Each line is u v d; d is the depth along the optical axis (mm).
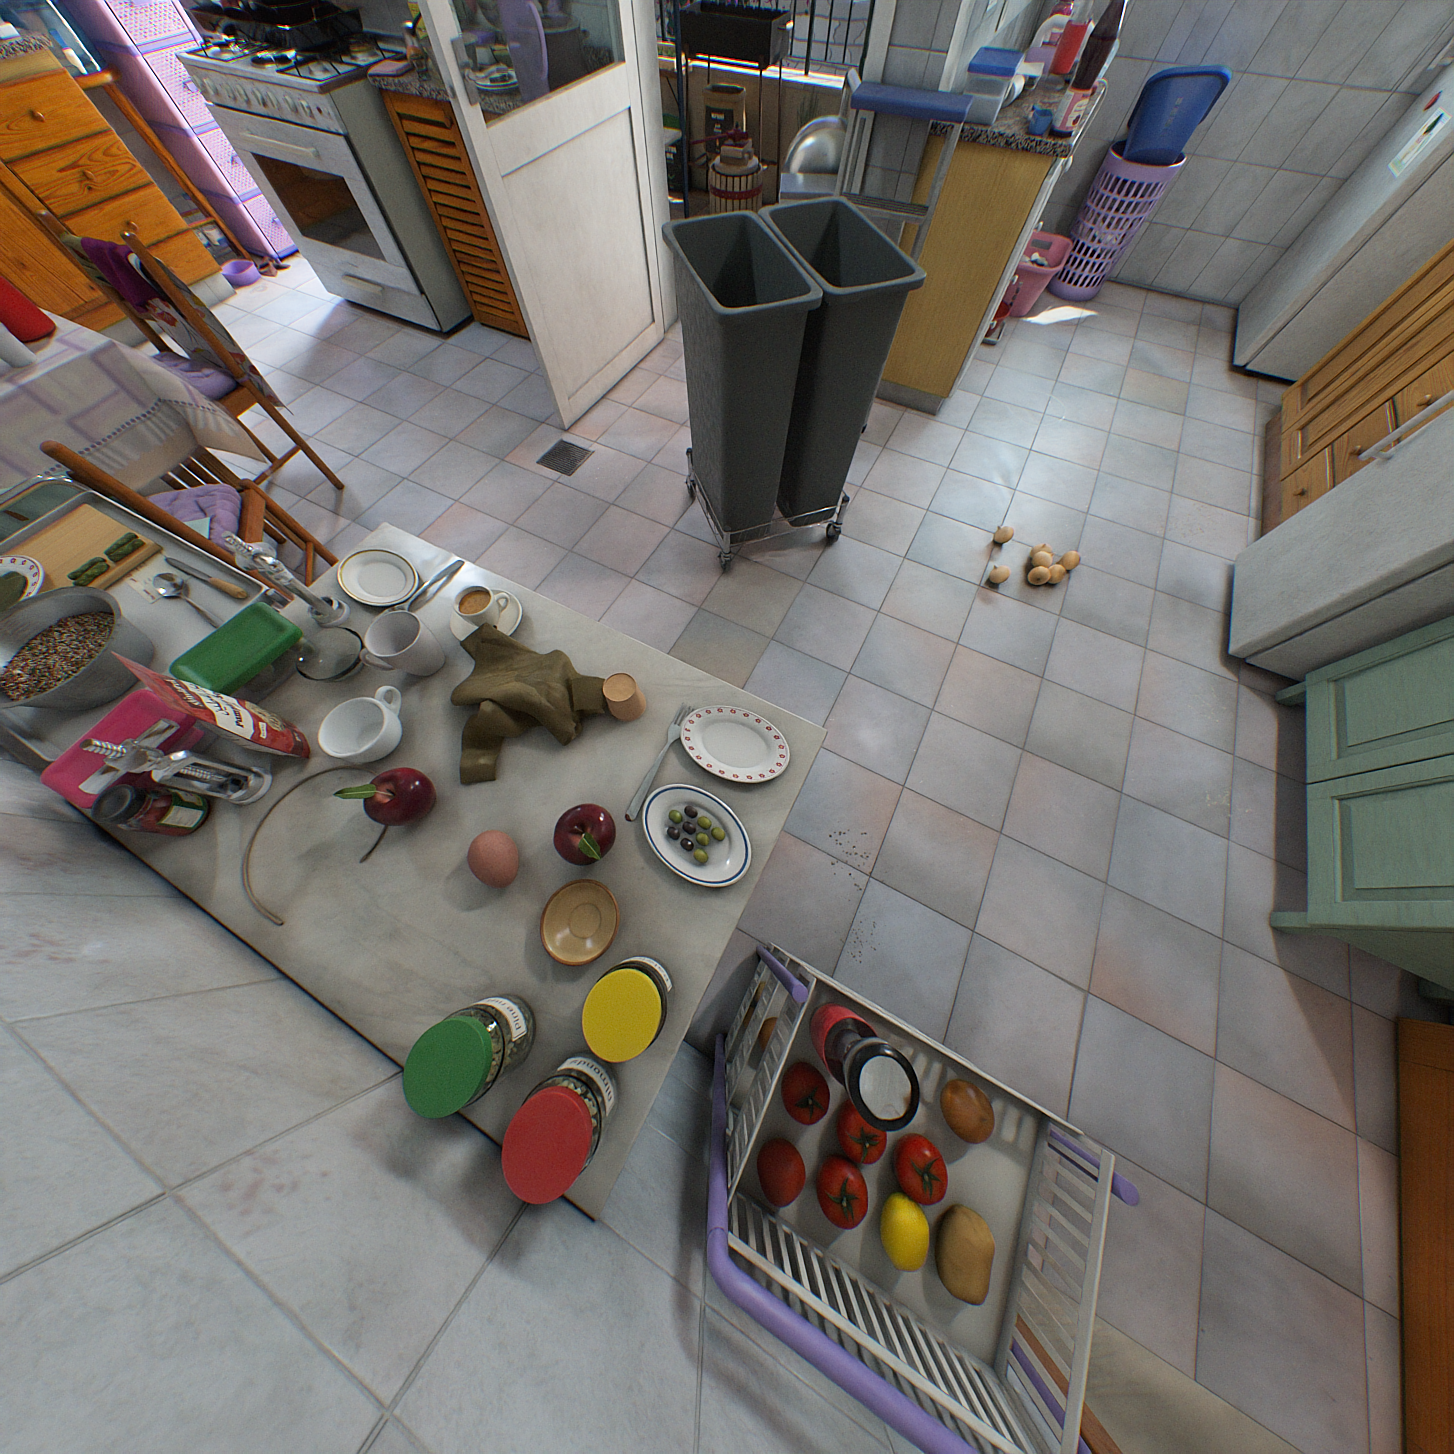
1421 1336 921
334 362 2444
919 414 2244
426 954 562
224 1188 315
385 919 579
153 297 1457
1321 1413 902
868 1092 445
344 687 721
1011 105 1575
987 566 1829
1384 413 1541
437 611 784
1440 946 1002
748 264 1305
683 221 1205
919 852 1359
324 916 580
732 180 2299
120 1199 280
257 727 604
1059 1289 975
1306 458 1777
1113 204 2436
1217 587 1782
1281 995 1202
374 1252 329
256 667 671
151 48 2221
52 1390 206
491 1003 485
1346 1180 1048
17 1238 243
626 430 2197
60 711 731
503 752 674
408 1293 317
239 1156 341
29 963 391
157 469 1359
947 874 1332
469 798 645
